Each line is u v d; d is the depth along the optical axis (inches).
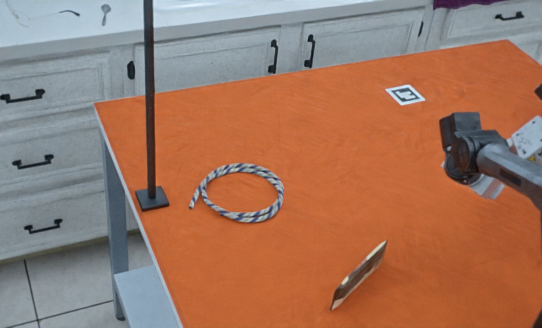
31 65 73.92
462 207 61.70
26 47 71.24
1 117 76.18
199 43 80.43
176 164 62.96
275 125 68.90
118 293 81.98
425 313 51.99
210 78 84.58
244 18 79.62
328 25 86.34
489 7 96.04
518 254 57.70
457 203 62.06
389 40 92.43
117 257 81.07
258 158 64.63
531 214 61.75
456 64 81.35
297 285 53.06
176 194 59.85
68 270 94.41
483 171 43.14
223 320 49.92
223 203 59.47
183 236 56.05
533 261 57.21
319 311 51.29
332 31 87.19
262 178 62.46
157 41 78.87
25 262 94.91
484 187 49.12
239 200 59.94
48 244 90.44
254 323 49.94
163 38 77.01
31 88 75.79
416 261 56.08
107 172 72.59
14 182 82.28
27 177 82.76
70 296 91.03
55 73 75.68
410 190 62.91
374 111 72.30
